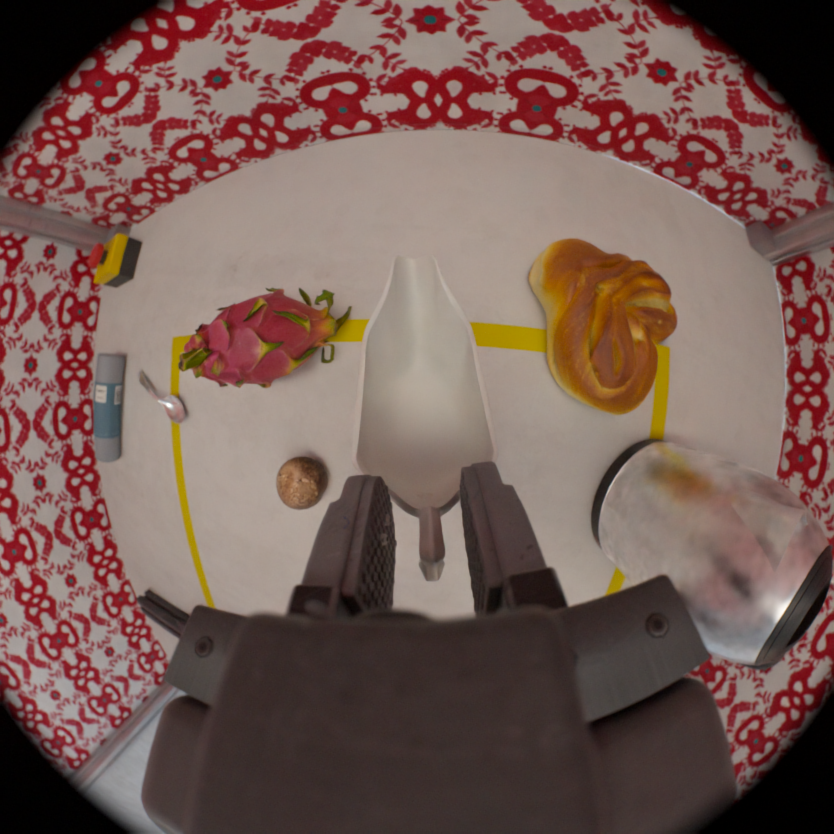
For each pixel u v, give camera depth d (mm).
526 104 141
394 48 89
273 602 288
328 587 51
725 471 108
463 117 176
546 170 192
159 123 96
